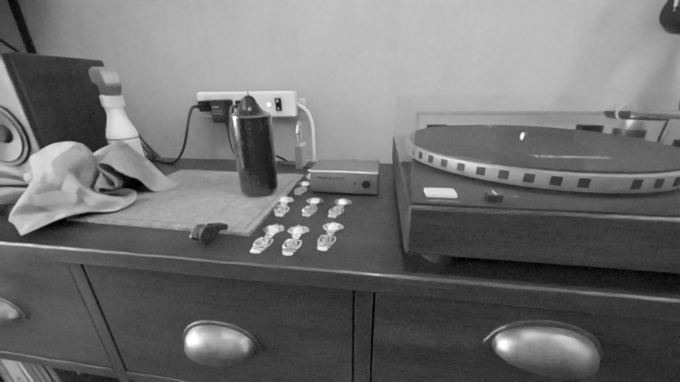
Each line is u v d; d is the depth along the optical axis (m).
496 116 0.588
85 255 0.307
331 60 0.599
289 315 0.303
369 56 0.585
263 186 0.417
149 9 0.619
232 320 0.320
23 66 0.427
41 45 0.690
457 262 0.272
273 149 0.419
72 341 0.386
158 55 0.654
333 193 0.451
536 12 0.515
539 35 0.526
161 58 0.655
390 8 0.548
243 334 0.322
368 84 0.605
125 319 0.350
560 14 0.510
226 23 0.605
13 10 0.664
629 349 0.252
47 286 0.350
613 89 0.539
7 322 0.369
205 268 0.286
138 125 0.729
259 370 0.345
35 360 0.417
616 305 0.230
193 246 0.307
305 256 0.285
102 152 0.473
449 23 0.542
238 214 0.372
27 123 0.439
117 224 0.358
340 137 0.657
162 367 0.375
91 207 0.389
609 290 0.232
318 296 0.287
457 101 0.590
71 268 0.329
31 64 0.437
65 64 0.486
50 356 0.408
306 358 0.324
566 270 0.258
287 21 0.585
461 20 0.537
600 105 0.552
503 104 0.578
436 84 0.584
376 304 0.279
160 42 0.642
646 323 0.240
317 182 0.443
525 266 0.264
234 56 0.628
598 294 0.230
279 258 0.283
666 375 0.256
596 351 0.247
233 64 0.634
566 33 0.519
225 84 0.654
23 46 0.699
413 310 0.274
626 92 0.538
